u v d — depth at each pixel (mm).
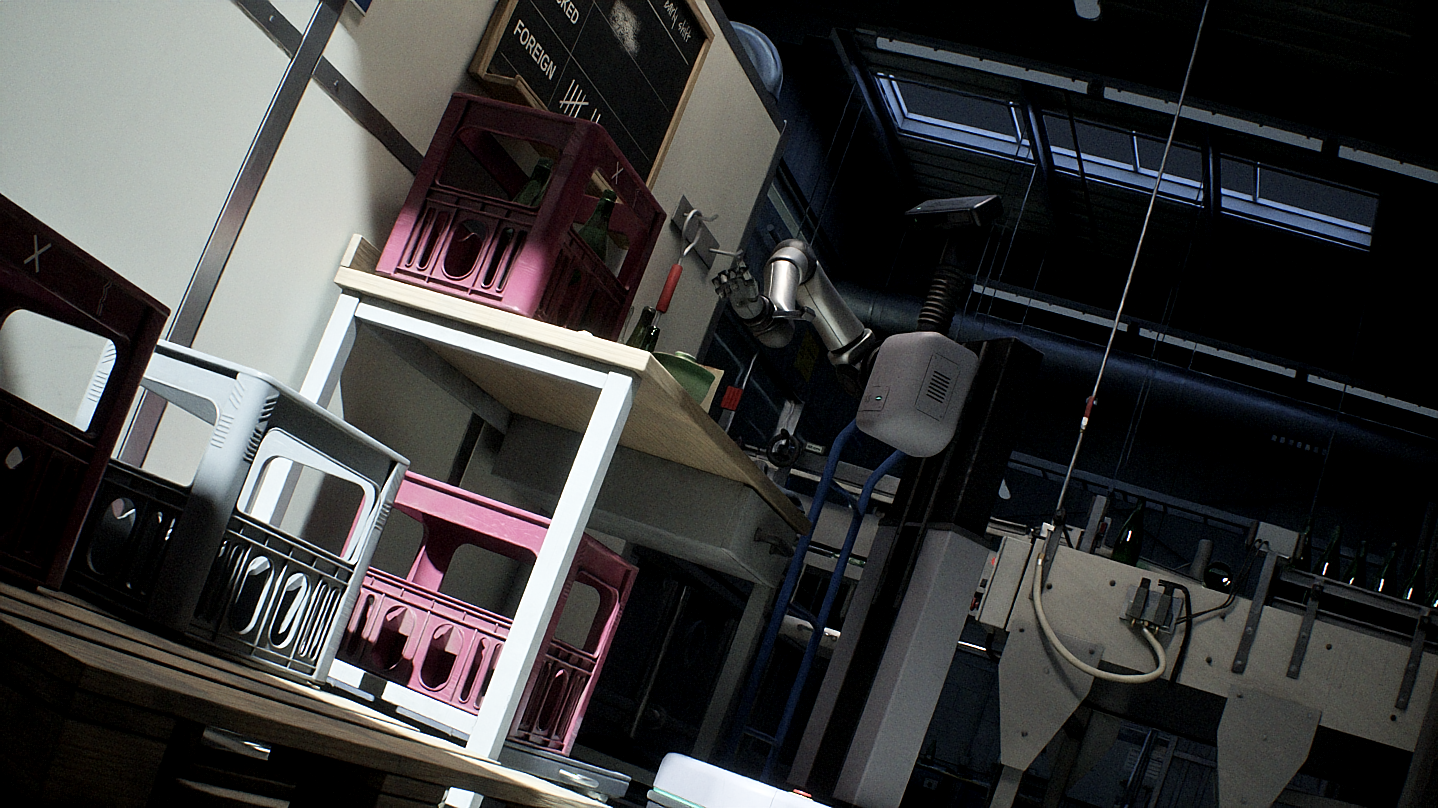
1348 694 4358
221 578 2095
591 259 2898
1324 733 4568
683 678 8080
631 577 2877
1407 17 9145
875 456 10121
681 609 7026
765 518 3337
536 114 2812
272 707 1606
